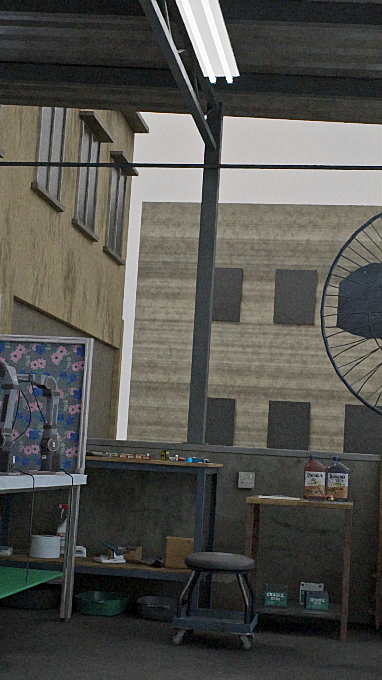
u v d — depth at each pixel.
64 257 16.078
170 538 5.075
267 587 4.924
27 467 4.975
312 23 4.644
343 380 1.901
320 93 5.534
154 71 5.707
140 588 5.528
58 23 5.256
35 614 4.982
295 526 5.432
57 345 5.026
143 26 5.177
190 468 4.995
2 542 5.629
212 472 5.287
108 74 5.750
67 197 16.106
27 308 14.664
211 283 5.701
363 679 3.923
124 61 5.634
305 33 5.035
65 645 4.242
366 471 5.407
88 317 17.663
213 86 5.639
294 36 5.054
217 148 5.790
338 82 5.525
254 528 5.274
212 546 5.438
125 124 19.795
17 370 5.044
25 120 13.965
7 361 5.058
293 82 5.567
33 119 14.300
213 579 5.469
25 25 5.298
